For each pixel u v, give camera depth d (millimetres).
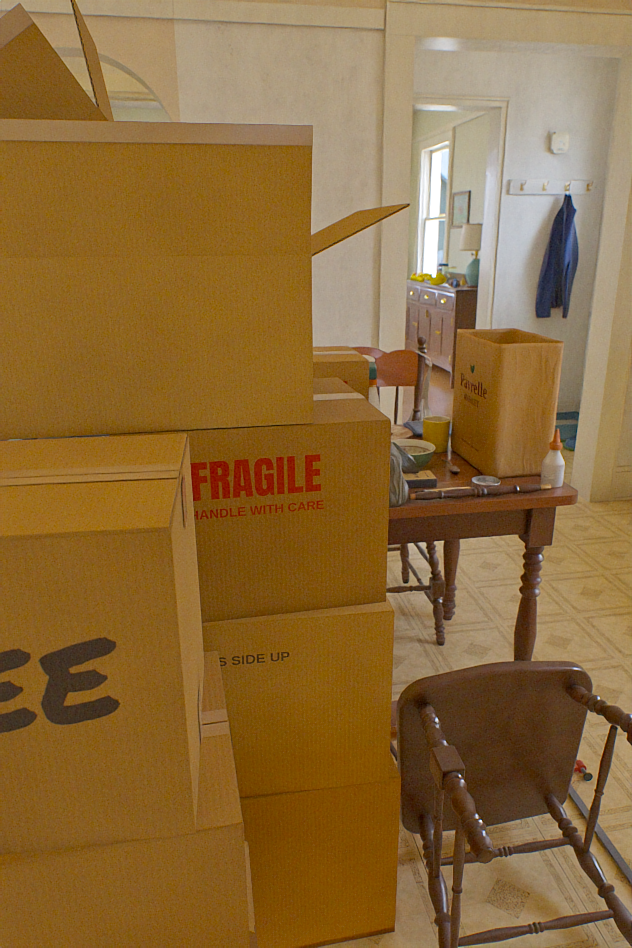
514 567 3023
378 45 2869
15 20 840
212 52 2768
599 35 2996
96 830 697
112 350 981
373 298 3202
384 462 1122
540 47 3049
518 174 4635
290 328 1018
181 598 675
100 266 944
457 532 1820
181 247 953
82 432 1011
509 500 1733
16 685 634
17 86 866
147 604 625
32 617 614
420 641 2475
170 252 954
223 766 806
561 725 1546
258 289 992
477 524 1824
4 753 654
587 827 1480
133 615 627
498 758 1546
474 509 1723
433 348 6939
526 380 1806
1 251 914
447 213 7576
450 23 2874
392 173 3022
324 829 1316
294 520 1120
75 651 630
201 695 907
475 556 3128
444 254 7742
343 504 1130
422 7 2836
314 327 3195
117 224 925
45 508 646
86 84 4004
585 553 3153
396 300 3205
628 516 3565
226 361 1016
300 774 1265
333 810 1305
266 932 1371
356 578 1181
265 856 1308
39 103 878
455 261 7491
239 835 733
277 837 1299
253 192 936
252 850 1297
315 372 1825
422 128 8237
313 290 3141
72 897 711
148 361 994
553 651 2413
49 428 1000
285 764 1252
